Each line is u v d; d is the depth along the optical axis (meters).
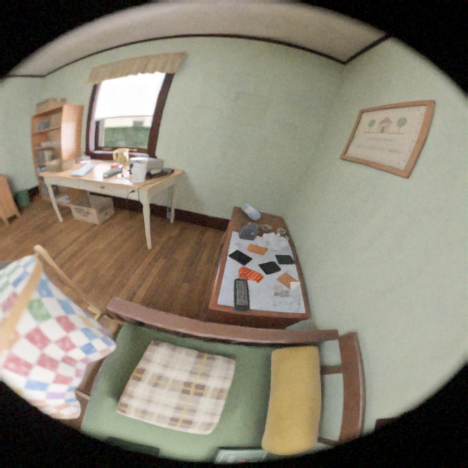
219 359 0.379
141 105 1.058
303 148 1.231
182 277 1.239
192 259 1.440
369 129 0.514
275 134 1.186
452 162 0.148
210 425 0.126
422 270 0.247
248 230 0.963
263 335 0.404
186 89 0.944
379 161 0.481
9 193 0.898
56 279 0.829
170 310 0.957
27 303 0.143
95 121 1.162
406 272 0.301
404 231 0.351
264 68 0.734
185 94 0.982
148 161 1.062
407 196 0.350
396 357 0.162
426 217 0.269
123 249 1.334
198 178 1.568
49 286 0.241
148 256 1.344
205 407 0.195
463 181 0.126
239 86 0.901
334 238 0.748
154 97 1.003
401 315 0.247
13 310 0.102
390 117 0.350
